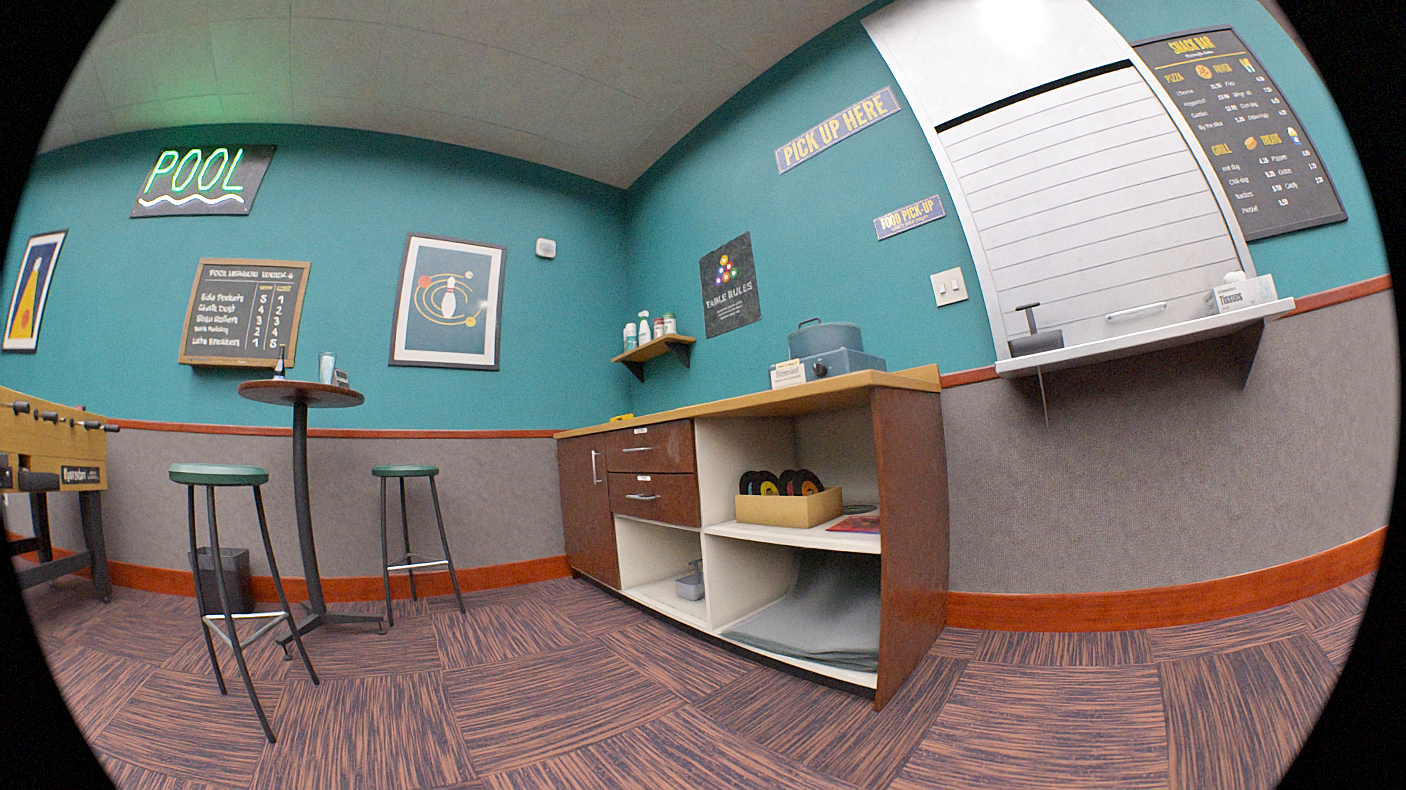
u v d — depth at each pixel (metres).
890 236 1.353
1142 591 0.578
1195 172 0.390
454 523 1.852
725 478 1.381
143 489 0.586
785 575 1.513
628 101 2.024
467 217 2.114
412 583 1.566
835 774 0.550
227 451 1.047
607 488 1.758
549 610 1.647
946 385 1.195
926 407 1.089
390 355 1.743
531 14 1.256
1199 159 0.356
